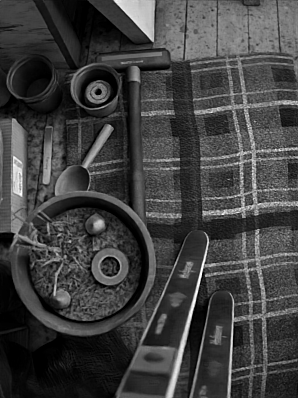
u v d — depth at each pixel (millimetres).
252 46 1136
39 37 995
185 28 1168
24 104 1156
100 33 1177
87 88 1062
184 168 1082
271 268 1022
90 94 1059
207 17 1162
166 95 1120
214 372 632
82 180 1090
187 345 1005
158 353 490
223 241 1043
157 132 1104
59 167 1115
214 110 1104
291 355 978
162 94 1122
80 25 1136
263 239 1036
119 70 1112
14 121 1041
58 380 992
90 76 1073
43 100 1039
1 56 1095
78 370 998
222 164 1077
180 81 1122
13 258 828
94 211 872
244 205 1055
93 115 1101
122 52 1122
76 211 877
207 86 1116
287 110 1085
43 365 997
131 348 1014
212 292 1024
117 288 846
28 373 970
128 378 453
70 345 1017
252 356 988
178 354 508
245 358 988
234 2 1165
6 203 994
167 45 1154
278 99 1093
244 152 1078
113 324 797
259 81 1108
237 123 1092
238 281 1024
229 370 638
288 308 1000
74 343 1017
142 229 828
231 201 1059
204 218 1057
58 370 990
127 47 1162
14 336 1029
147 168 1090
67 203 866
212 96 1111
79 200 862
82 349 1015
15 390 899
